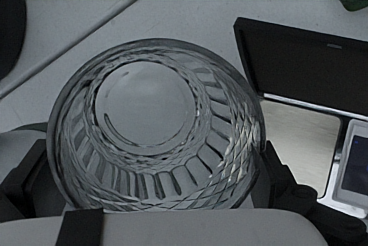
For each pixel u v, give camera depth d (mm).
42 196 142
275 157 170
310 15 284
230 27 300
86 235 99
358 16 277
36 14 339
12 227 103
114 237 101
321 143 290
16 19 331
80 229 102
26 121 363
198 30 307
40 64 349
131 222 109
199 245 102
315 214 148
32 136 306
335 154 291
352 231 141
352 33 280
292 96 283
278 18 290
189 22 307
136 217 113
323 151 291
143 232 105
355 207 295
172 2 307
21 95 359
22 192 130
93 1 324
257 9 293
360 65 228
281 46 235
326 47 223
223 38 303
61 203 166
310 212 145
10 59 343
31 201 133
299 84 266
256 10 293
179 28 310
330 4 280
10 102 363
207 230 109
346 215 150
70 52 338
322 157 292
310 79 257
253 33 232
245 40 242
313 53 232
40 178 140
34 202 134
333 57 229
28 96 357
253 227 114
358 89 250
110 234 103
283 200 144
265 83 279
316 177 296
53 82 348
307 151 294
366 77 237
